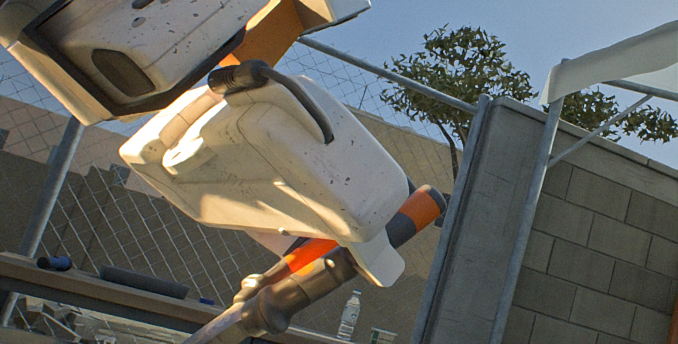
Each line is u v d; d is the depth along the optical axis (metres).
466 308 3.788
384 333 3.302
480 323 3.816
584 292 4.103
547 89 4.000
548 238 4.026
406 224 0.419
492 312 3.850
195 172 0.418
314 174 0.322
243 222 0.424
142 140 0.413
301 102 0.312
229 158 0.361
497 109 3.963
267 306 0.400
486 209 3.875
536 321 3.959
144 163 0.410
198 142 0.375
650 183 4.349
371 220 0.336
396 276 0.404
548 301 4.001
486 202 3.878
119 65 0.308
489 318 3.840
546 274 4.012
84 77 0.318
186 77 0.353
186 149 0.378
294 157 0.319
